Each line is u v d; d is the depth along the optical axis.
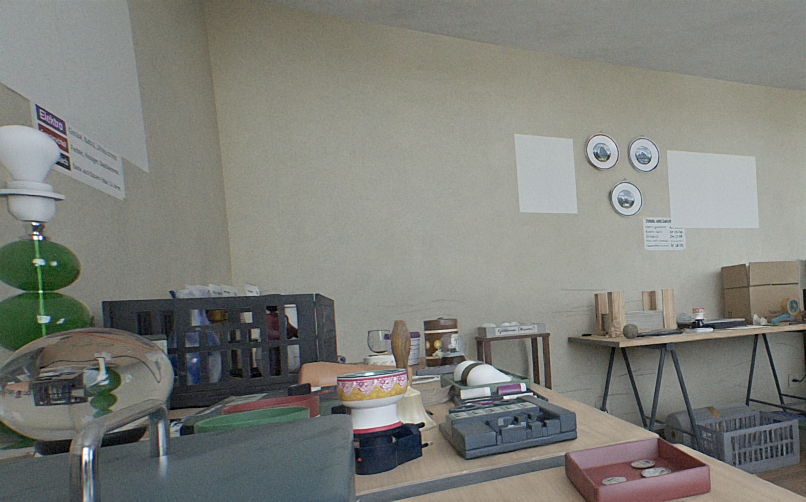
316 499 0.230
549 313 3.257
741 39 3.270
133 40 1.785
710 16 2.990
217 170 2.530
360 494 0.540
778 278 3.434
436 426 0.831
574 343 3.320
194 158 2.228
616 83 3.484
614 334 2.851
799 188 4.120
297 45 2.756
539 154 3.252
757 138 3.959
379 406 0.599
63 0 1.409
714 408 3.413
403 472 0.596
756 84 3.954
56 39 1.354
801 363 4.089
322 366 1.139
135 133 1.705
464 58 3.087
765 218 3.975
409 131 2.954
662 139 3.619
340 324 2.794
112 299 1.483
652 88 3.595
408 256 2.934
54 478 0.308
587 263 3.368
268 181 2.687
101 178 1.481
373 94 2.887
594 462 0.549
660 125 3.615
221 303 1.291
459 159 3.058
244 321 1.916
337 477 0.259
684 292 3.665
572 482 0.508
